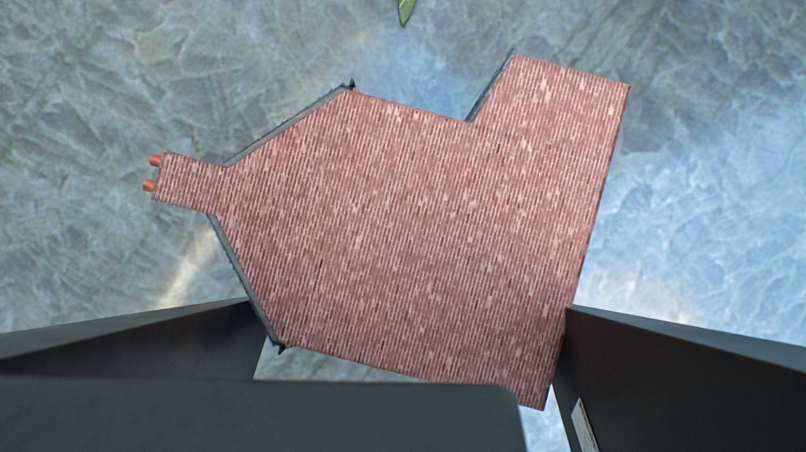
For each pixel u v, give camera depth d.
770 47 0.171
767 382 0.050
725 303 0.171
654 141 0.172
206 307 0.100
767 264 0.171
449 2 0.173
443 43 0.174
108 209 0.177
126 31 0.176
